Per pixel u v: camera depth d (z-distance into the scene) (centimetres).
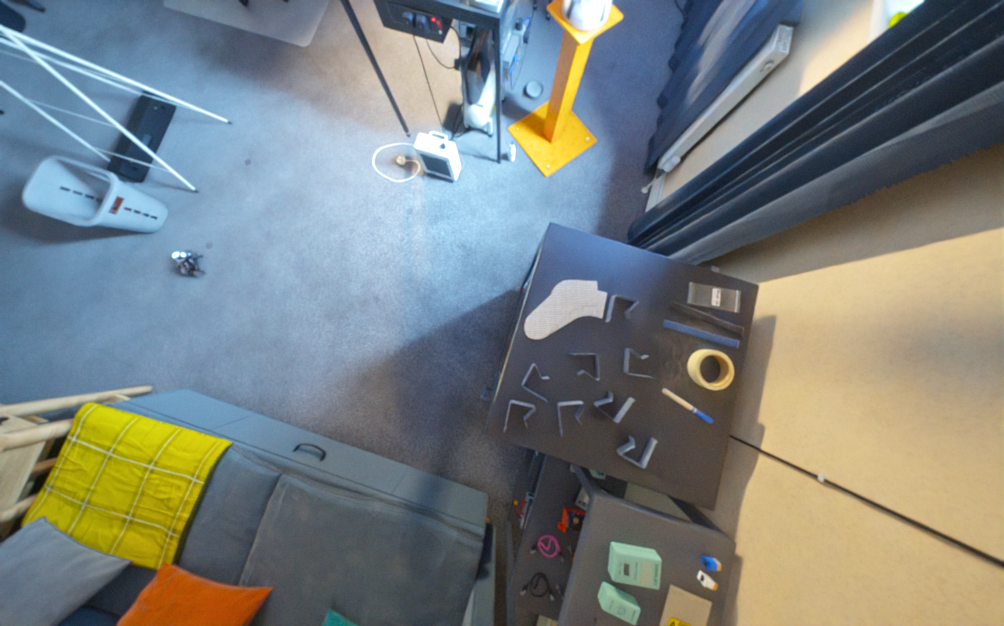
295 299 148.8
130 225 141.4
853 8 67.4
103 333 146.7
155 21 170.8
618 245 63.2
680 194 102.1
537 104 163.2
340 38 169.1
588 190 156.4
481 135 160.8
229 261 151.5
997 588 29.3
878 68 45.4
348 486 105.9
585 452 57.6
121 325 147.2
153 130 155.0
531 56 167.3
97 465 97.0
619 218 154.3
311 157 159.2
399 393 142.5
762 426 58.1
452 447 139.2
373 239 153.0
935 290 40.2
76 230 153.9
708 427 58.2
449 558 95.5
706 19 135.8
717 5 129.2
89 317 147.8
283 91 164.6
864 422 43.2
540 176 157.5
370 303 148.5
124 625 79.0
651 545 53.8
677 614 52.2
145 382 143.5
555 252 63.0
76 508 94.3
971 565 31.1
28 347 145.8
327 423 140.7
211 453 99.0
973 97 33.3
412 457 138.6
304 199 156.0
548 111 142.4
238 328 146.9
